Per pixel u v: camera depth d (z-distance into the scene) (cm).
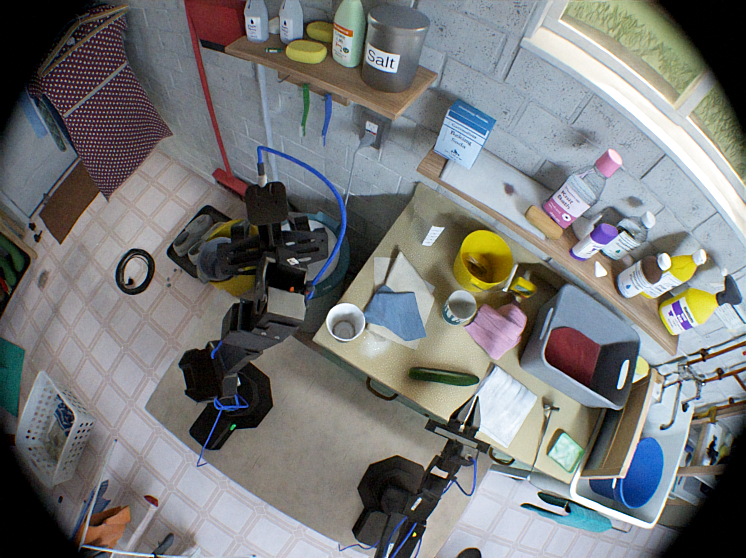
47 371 147.2
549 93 59.5
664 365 99.9
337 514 88.2
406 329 96.4
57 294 165.6
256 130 130.9
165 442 149.6
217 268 171.1
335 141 113.1
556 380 87.6
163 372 162.9
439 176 76.8
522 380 95.1
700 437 95.0
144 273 180.2
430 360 94.5
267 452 92.7
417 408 110.8
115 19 74.8
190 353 58.1
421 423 101.2
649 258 61.8
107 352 160.5
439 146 77.1
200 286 182.4
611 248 71.5
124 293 174.2
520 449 87.7
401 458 95.9
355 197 134.9
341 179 129.7
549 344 98.6
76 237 181.1
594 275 73.2
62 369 150.4
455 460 63.2
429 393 91.2
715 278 60.3
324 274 127.8
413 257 104.7
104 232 185.3
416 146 95.5
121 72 106.7
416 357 94.4
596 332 98.2
